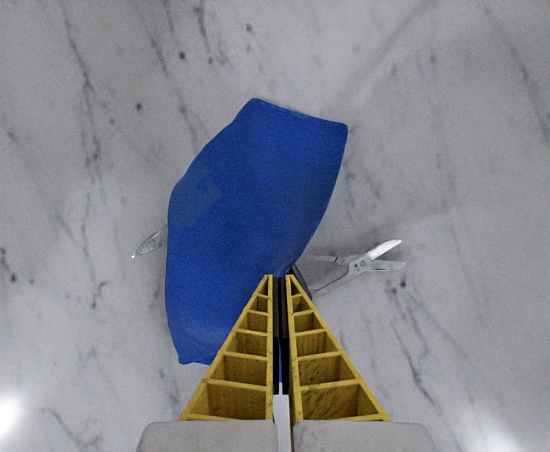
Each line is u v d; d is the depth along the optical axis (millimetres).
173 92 172
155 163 176
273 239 162
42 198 178
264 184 167
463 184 175
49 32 170
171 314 165
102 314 183
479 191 176
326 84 171
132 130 174
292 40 170
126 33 170
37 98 173
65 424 189
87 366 186
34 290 182
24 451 191
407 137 173
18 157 176
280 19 169
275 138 169
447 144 174
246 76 171
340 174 175
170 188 177
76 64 172
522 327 182
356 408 89
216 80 172
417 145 174
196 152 175
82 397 188
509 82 171
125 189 177
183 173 176
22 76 172
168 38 170
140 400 188
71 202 178
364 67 170
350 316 183
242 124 163
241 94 172
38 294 183
